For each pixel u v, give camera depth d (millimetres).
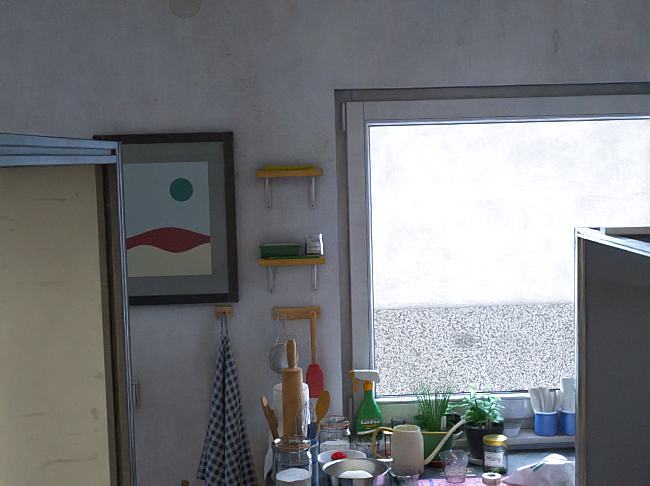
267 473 2996
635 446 2438
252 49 3029
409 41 3045
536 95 3144
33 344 1424
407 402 3197
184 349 3102
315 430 2749
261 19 3022
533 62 3065
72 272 1416
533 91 3143
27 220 1409
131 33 3011
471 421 3024
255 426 3132
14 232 1409
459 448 3163
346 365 3197
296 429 2754
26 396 1429
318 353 3119
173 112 3036
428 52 3050
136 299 3057
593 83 3142
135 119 3034
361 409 3139
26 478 1438
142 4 3004
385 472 2642
